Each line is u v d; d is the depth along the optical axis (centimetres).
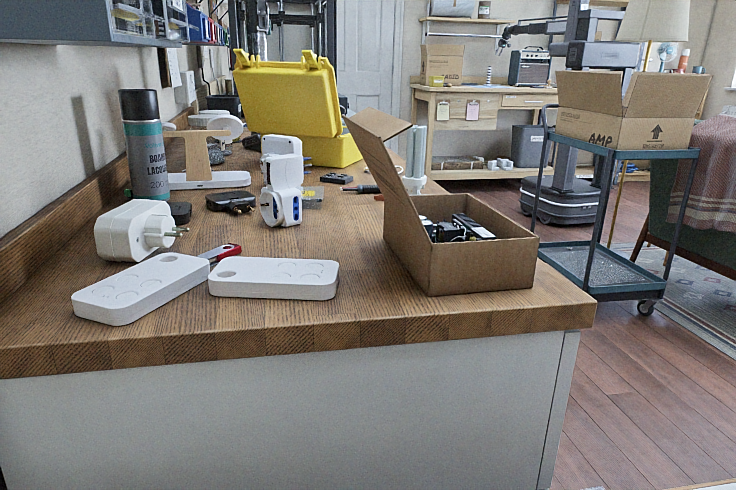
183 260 51.2
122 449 44.4
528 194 379.8
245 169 100.5
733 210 198.4
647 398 179.7
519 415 52.1
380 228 67.5
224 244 60.6
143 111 71.1
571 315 48.2
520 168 458.8
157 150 73.9
